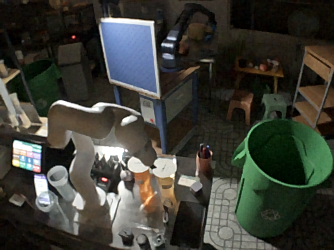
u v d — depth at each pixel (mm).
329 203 1891
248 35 3350
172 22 3495
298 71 3487
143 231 945
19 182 1153
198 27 2927
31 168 1120
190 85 2255
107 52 1898
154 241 872
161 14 3443
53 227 955
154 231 944
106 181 1123
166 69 2120
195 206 1020
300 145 1673
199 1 3186
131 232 906
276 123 1679
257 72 2789
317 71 2154
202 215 983
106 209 993
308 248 1610
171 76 2084
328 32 3696
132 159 1046
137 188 1120
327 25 3627
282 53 3379
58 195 1092
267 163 1919
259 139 1736
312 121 2414
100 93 3567
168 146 2406
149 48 1619
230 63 3726
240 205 1769
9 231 1562
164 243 853
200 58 2574
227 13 3212
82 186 861
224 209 1997
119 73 1962
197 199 1056
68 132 737
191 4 2157
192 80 2261
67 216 1000
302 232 1720
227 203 2041
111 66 1971
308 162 1638
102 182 1119
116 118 750
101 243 903
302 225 1769
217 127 2824
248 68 2873
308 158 1647
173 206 969
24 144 1137
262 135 1725
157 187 1120
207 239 1791
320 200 1929
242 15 3965
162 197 1075
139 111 3150
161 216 999
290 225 1740
